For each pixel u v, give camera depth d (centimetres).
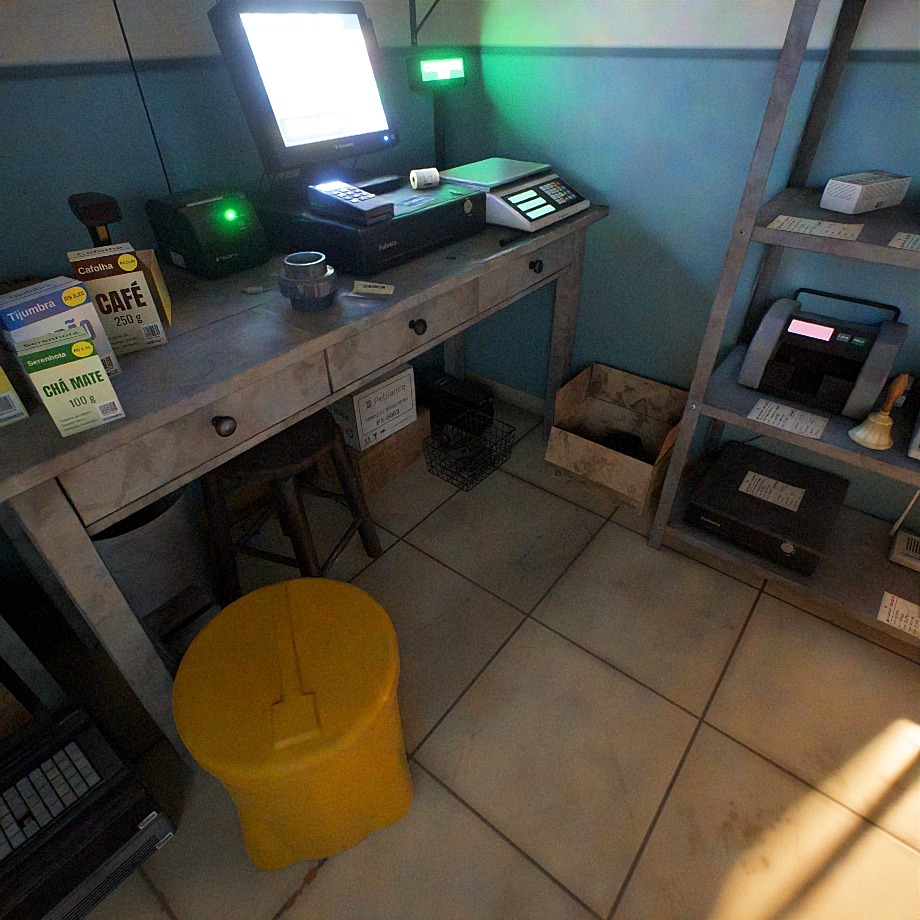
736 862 102.2
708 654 135.9
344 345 105.3
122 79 113.4
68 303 75.4
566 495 182.2
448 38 169.3
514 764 116.2
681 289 162.7
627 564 158.7
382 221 112.8
